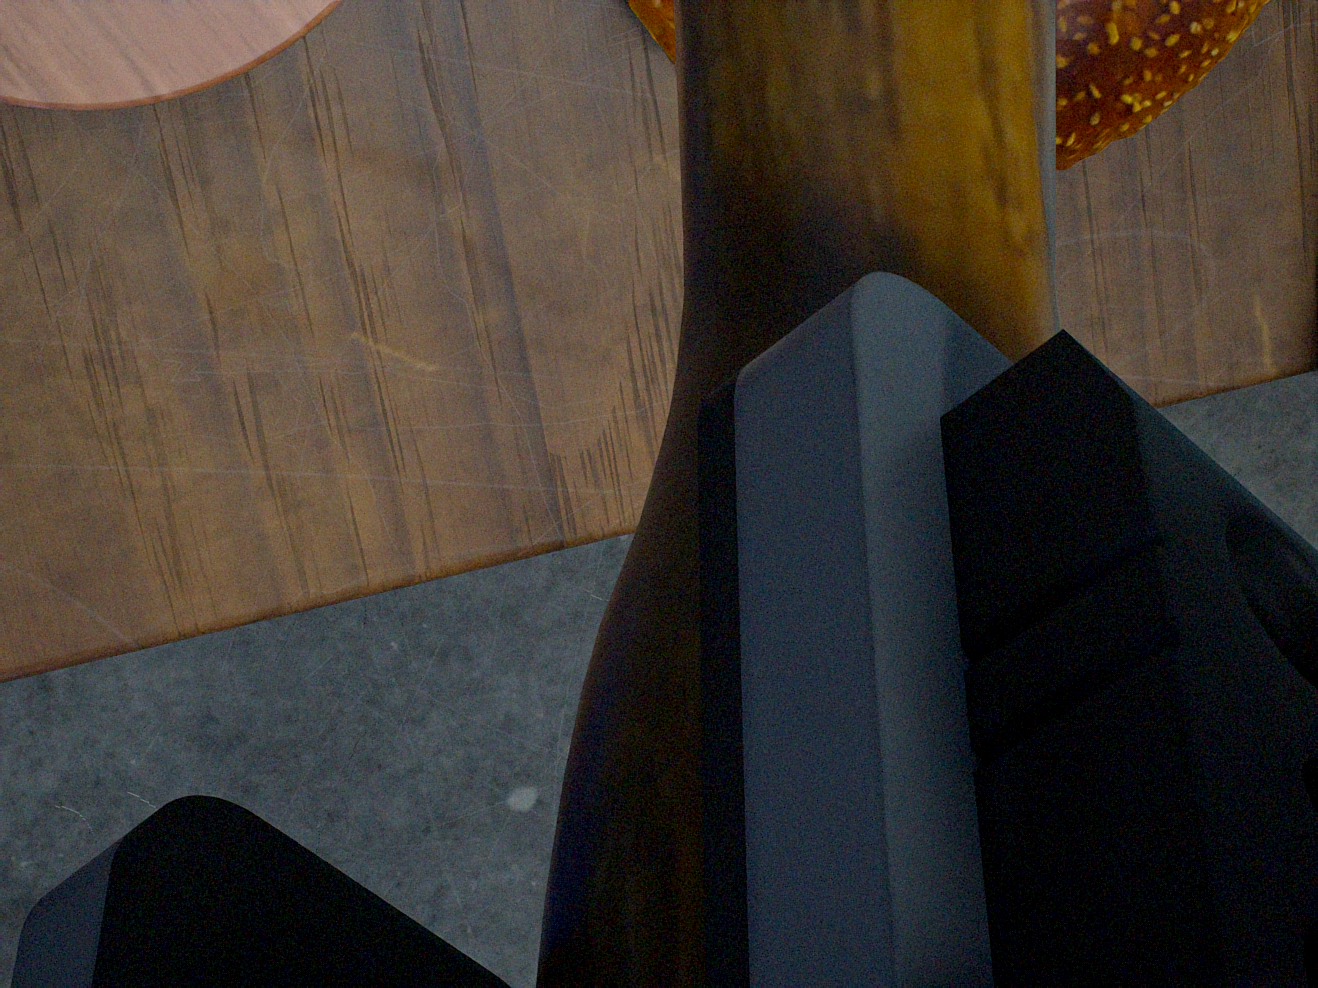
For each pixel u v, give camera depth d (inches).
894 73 5.51
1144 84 20.19
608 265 21.06
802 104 5.51
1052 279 5.56
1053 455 4.12
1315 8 21.28
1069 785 3.75
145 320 20.62
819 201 5.42
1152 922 3.53
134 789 53.78
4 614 21.23
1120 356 22.02
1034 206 5.55
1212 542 4.01
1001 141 5.54
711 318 5.45
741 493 4.27
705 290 5.51
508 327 21.10
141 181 20.25
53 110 19.98
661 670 4.98
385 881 55.37
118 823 53.97
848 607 3.96
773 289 5.37
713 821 3.91
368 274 20.77
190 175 20.30
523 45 20.37
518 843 55.56
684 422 5.37
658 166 20.85
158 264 20.49
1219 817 3.61
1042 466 4.12
